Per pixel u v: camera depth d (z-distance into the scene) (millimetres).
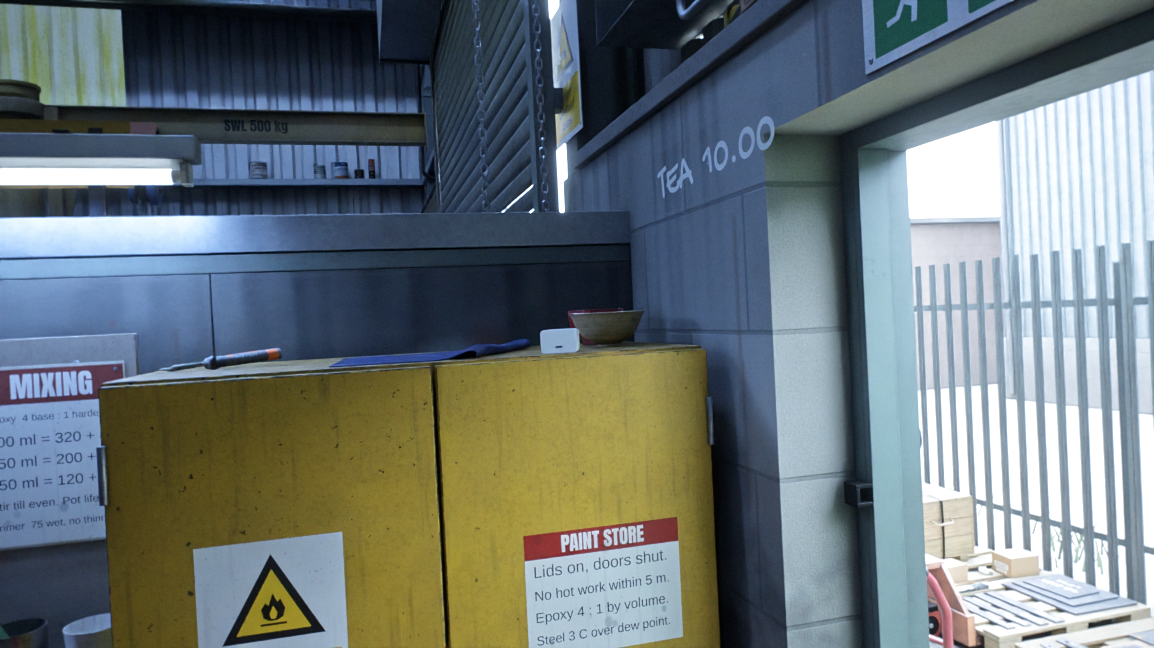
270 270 1547
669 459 1267
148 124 3888
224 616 1086
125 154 1345
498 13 2797
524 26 2273
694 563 1279
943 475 5757
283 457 1108
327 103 7465
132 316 1480
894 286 1179
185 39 7129
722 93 1275
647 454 1257
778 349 1159
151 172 1371
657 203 1579
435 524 1165
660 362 1264
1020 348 5017
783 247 1162
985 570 4712
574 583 1223
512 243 1674
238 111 4037
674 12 1719
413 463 1157
